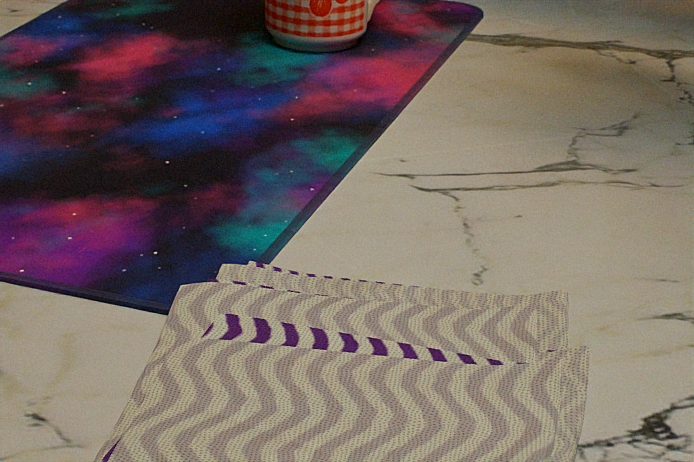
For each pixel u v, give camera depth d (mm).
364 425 551
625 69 963
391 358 597
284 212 735
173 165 783
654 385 602
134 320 635
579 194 776
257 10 1041
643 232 736
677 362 620
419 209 751
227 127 836
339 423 552
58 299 649
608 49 1000
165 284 660
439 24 1028
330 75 923
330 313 635
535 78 940
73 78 900
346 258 697
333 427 549
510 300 659
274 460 524
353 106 874
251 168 784
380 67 940
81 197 742
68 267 672
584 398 581
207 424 546
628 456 554
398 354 602
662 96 919
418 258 700
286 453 530
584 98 910
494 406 567
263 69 928
